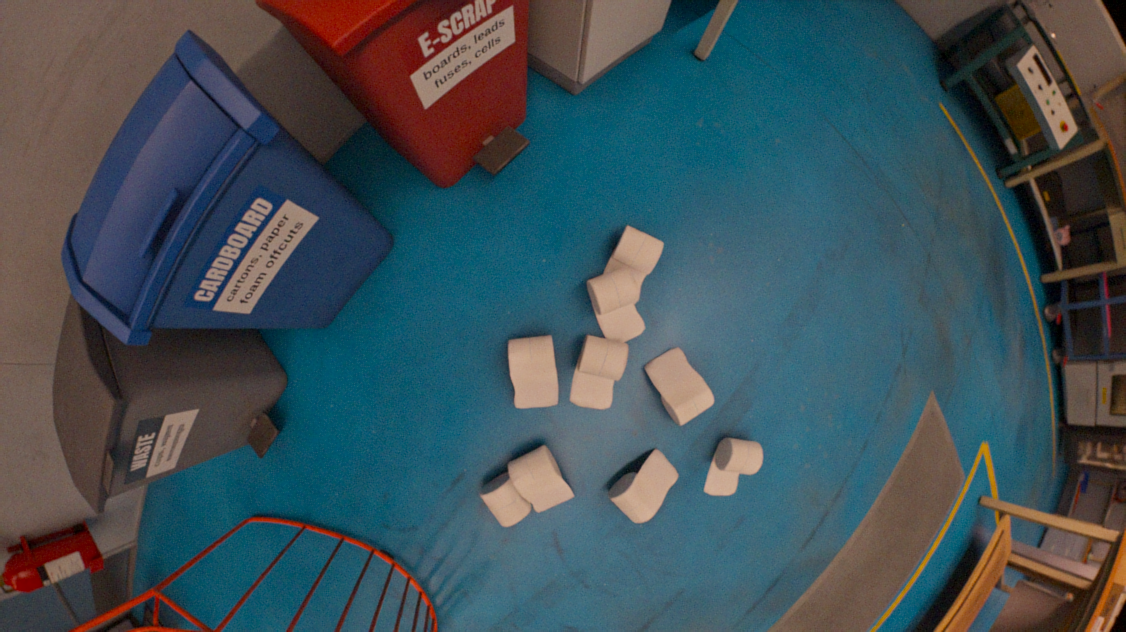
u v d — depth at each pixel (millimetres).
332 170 677
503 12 358
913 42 780
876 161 700
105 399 190
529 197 674
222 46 274
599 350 589
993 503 527
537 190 675
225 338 513
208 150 207
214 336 483
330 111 579
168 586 568
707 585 616
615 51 607
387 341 651
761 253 671
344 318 653
